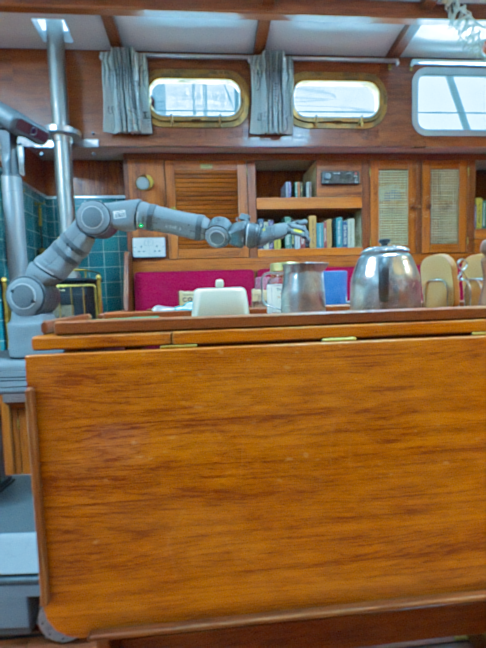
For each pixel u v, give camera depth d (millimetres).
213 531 582
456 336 609
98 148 1876
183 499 574
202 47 1793
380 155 2054
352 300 745
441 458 606
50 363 542
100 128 1807
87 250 1067
